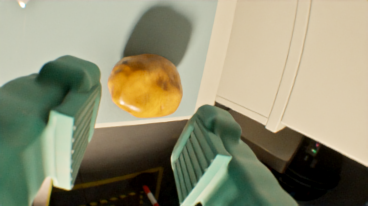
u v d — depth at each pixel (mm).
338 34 171
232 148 71
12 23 88
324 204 2286
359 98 153
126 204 1340
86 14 131
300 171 1688
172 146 1427
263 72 299
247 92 333
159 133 1274
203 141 68
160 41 195
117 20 153
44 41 115
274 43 273
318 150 1635
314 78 215
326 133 198
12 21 87
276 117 278
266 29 283
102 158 1027
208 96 295
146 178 1318
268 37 282
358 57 150
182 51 221
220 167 59
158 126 1241
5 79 100
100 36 149
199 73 256
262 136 1353
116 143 1060
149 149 1271
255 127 1454
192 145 78
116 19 152
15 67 104
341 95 178
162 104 147
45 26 111
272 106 287
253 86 320
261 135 1365
